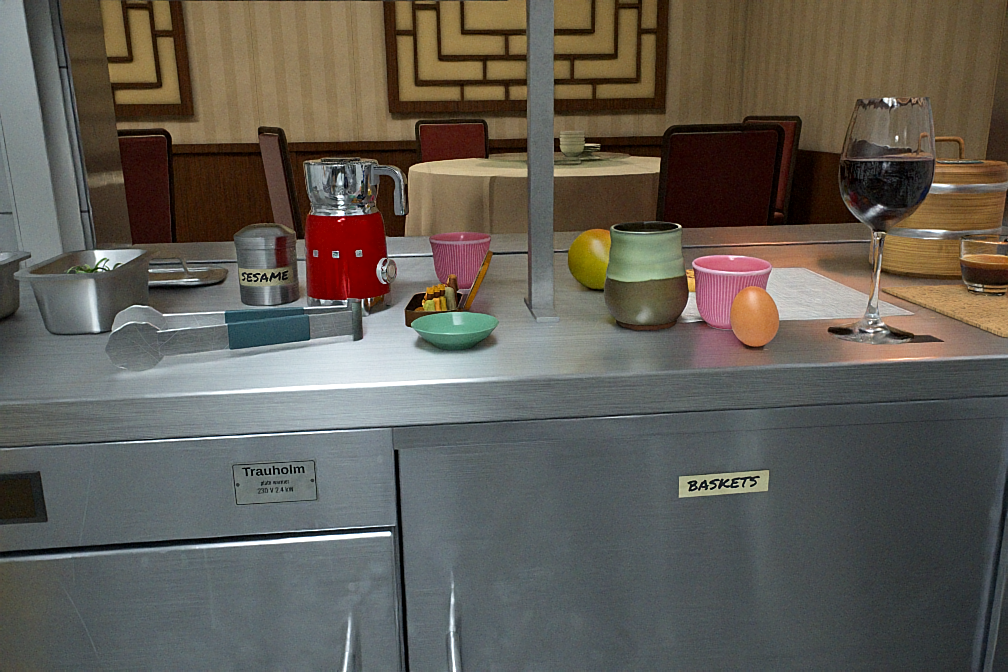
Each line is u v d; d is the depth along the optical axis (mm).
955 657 861
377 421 708
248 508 720
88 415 681
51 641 730
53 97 1180
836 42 3774
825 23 3868
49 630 727
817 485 794
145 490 706
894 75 3333
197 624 741
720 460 776
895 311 907
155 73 4513
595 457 762
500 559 779
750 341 775
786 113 4304
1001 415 773
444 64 4653
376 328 874
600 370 724
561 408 722
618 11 4678
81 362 770
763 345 792
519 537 775
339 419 704
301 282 1114
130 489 705
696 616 817
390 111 4669
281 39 4545
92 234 1255
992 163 1045
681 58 4790
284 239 971
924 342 795
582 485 768
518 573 785
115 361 731
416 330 785
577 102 4763
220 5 4472
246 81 4581
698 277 843
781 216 3986
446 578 778
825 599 827
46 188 1135
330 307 835
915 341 796
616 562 792
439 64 4651
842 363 740
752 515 795
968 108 2900
